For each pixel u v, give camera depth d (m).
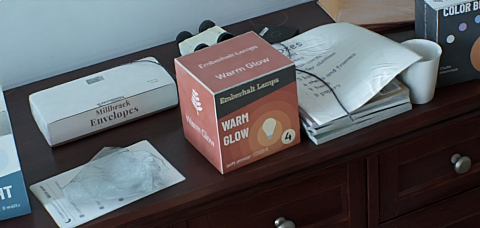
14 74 2.059
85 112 1.856
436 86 1.914
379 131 1.828
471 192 2.050
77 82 1.938
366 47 1.901
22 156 1.847
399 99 1.834
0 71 2.044
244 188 1.780
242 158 1.760
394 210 1.987
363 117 1.826
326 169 1.868
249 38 1.809
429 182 2.001
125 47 2.133
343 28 2.004
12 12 1.998
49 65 2.081
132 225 1.703
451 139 1.964
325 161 1.831
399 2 2.178
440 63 1.890
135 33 2.127
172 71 2.044
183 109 1.815
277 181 1.821
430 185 2.000
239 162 1.761
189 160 1.795
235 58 1.757
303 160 1.786
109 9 2.080
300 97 1.850
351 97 1.823
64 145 1.865
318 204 1.912
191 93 1.756
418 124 1.855
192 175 1.759
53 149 1.857
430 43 1.874
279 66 1.724
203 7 2.165
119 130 1.890
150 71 1.948
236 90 1.693
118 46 2.125
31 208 1.720
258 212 1.852
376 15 2.139
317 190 1.885
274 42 2.054
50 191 1.752
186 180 1.749
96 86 1.920
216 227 1.829
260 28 2.105
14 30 2.017
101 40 2.104
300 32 2.128
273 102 1.742
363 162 1.899
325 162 1.838
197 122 1.776
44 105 1.882
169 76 1.928
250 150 1.761
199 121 1.766
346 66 1.890
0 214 1.694
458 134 1.966
